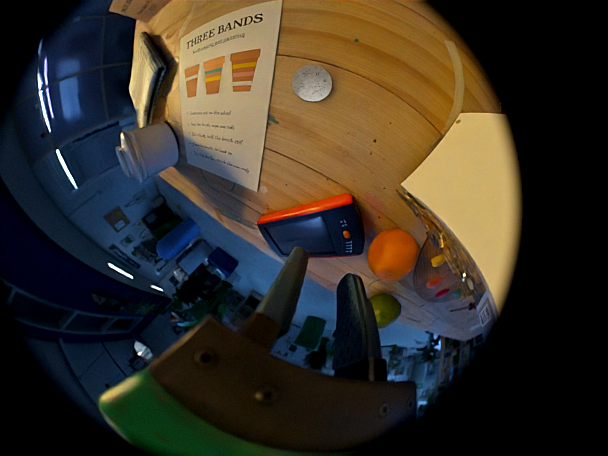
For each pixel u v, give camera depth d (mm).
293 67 63
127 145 121
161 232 2720
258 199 167
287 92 79
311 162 105
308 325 2280
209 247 2963
